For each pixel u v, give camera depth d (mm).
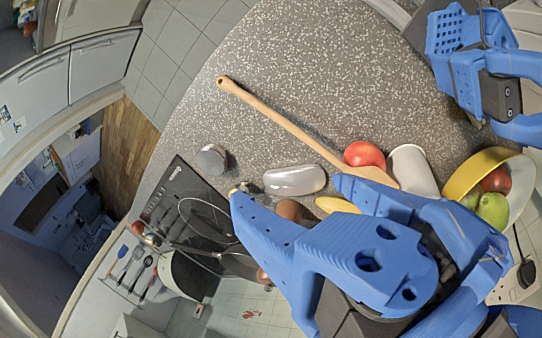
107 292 697
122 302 737
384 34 158
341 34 176
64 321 338
